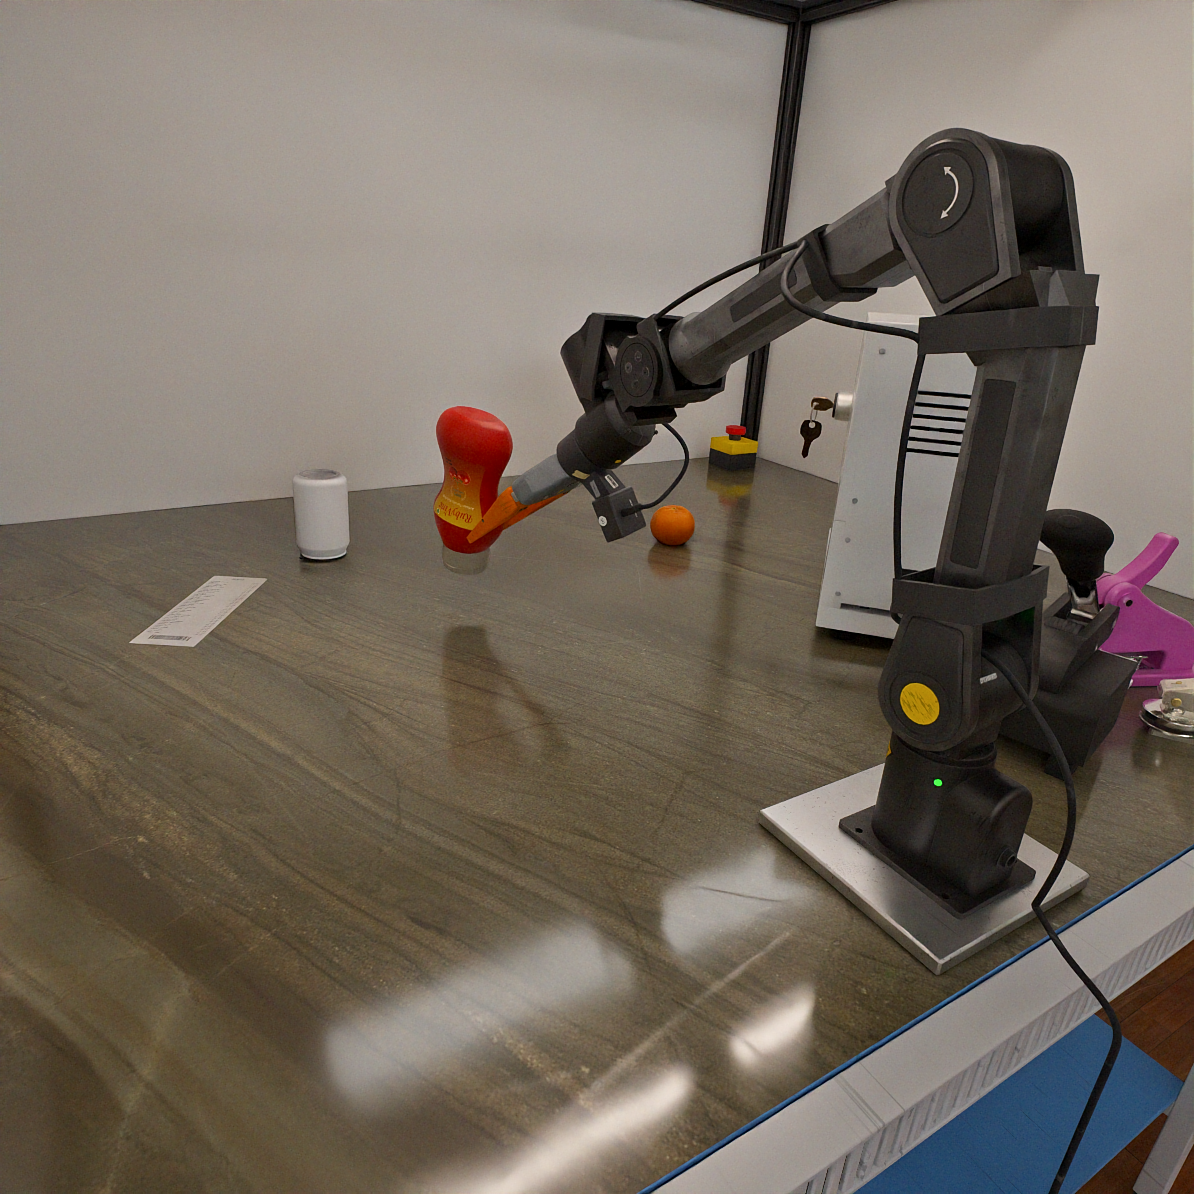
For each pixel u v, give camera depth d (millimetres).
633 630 881
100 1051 398
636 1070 402
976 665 460
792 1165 366
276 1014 422
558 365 1440
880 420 776
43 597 887
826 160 1441
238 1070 392
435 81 1175
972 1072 427
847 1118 388
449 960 459
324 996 433
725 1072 403
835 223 496
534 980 449
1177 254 1004
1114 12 1022
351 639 828
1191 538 1040
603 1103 386
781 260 533
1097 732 638
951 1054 422
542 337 1405
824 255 500
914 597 471
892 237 464
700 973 459
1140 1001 1550
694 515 1295
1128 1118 1093
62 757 619
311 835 551
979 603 448
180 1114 371
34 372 1056
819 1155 371
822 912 507
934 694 477
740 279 1574
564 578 1014
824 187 1455
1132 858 569
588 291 1418
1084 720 629
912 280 1330
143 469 1161
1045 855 549
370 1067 397
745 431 1594
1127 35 1013
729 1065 407
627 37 1294
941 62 1228
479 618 891
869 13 1321
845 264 491
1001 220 398
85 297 1055
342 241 1188
